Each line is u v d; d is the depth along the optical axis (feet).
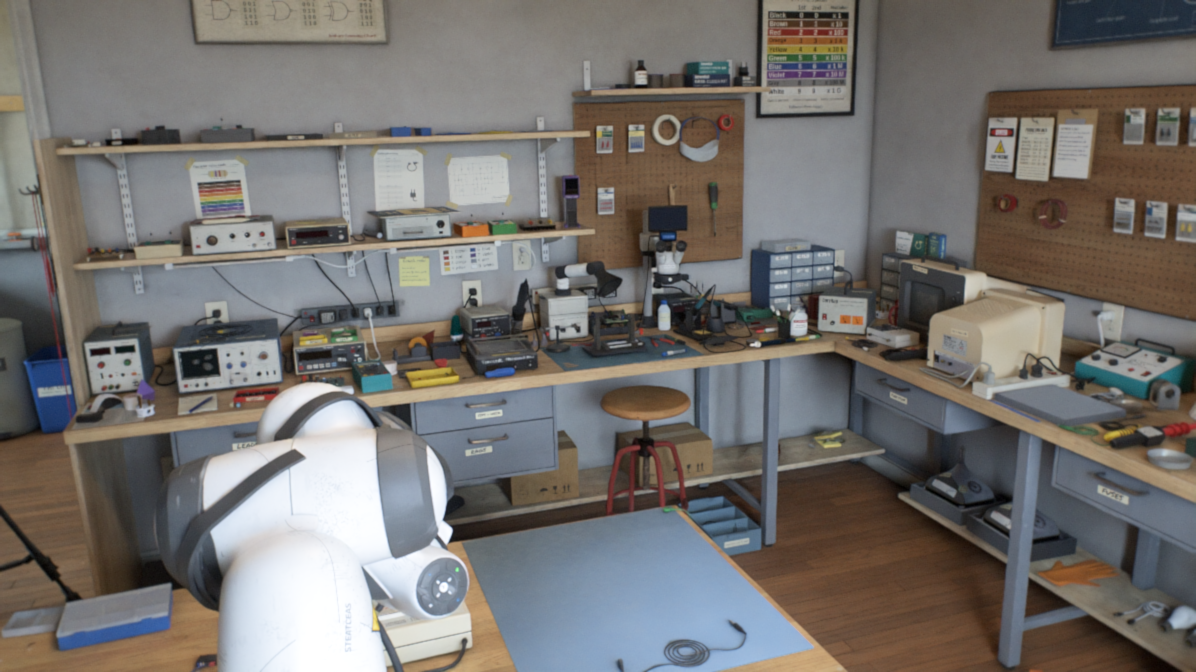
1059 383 8.575
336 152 10.384
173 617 5.128
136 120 9.661
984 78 10.505
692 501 11.712
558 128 11.154
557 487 11.232
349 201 10.551
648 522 6.141
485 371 9.430
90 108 9.500
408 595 3.414
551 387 9.607
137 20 9.458
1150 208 8.398
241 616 1.929
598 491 11.490
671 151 11.605
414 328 11.058
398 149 10.597
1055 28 9.454
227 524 2.148
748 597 5.173
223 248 9.277
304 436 2.477
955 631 9.189
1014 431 10.621
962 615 9.471
